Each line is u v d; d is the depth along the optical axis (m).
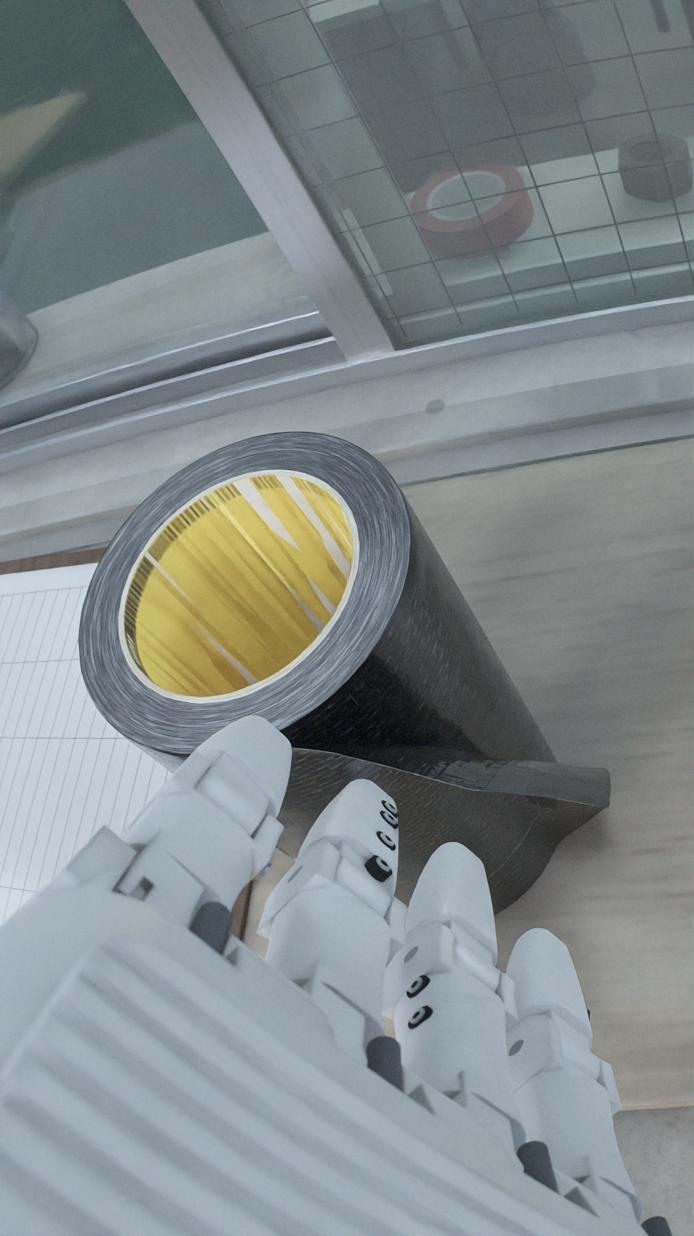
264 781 0.127
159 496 0.250
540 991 0.140
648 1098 0.263
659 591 0.352
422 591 0.214
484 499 0.404
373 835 0.141
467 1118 0.077
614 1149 0.104
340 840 0.135
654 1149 1.098
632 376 0.397
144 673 0.225
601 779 0.198
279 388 0.463
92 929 0.061
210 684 0.267
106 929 0.061
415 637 0.213
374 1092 0.066
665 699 0.330
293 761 0.209
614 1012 0.282
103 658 0.229
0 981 0.051
